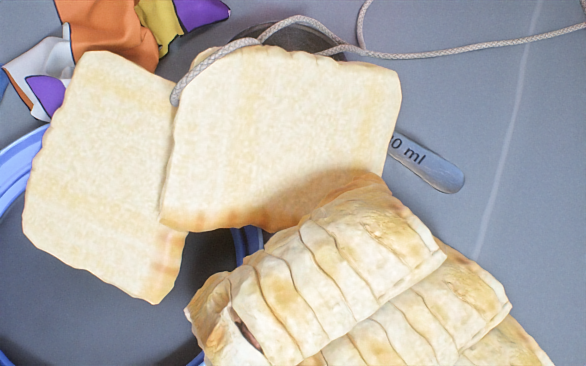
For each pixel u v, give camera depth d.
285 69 0.363
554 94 0.505
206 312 0.325
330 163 0.388
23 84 0.468
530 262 0.439
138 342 0.399
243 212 0.382
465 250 0.441
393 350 0.302
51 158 0.400
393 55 0.508
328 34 0.485
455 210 0.454
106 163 0.400
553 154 0.479
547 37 0.528
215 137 0.364
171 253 0.401
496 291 0.321
